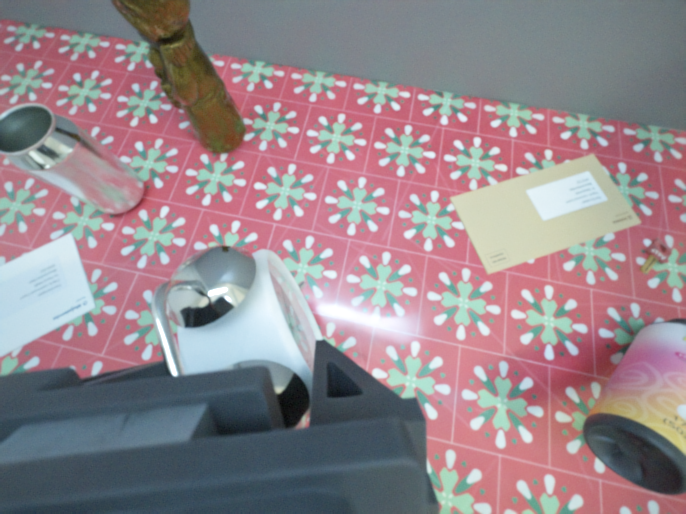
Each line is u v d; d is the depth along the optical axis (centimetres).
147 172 34.3
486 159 34.6
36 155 22.4
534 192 33.0
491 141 35.3
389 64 35.6
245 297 10.0
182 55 23.4
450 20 29.5
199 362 10.2
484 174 33.9
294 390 9.1
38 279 30.3
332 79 38.4
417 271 30.5
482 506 24.4
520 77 33.5
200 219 32.4
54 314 29.2
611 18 26.4
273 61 38.9
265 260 12.7
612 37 27.8
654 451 17.2
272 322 10.4
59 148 23.1
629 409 18.5
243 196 33.3
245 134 35.0
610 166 34.2
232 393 5.2
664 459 16.8
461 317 29.0
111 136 35.9
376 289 29.9
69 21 39.9
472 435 25.9
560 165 34.0
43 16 40.1
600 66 30.5
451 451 25.6
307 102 37.3
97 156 26.2
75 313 29.2
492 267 30.4
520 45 30.3
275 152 35.0
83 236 31.9
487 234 31.5
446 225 32.0
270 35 35.4
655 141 35.2
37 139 26.1
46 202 33.2
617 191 32.9
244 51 38.4
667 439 16.6
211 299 9.3
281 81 38.3
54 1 37.4
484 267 30.5
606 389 21.5
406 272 30.5
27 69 39.2
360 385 8.1
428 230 31.9
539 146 35.1
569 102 35.2
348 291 29.9
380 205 32.8
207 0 33.0
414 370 27.6
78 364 27.9
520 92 35.3
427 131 35.8
